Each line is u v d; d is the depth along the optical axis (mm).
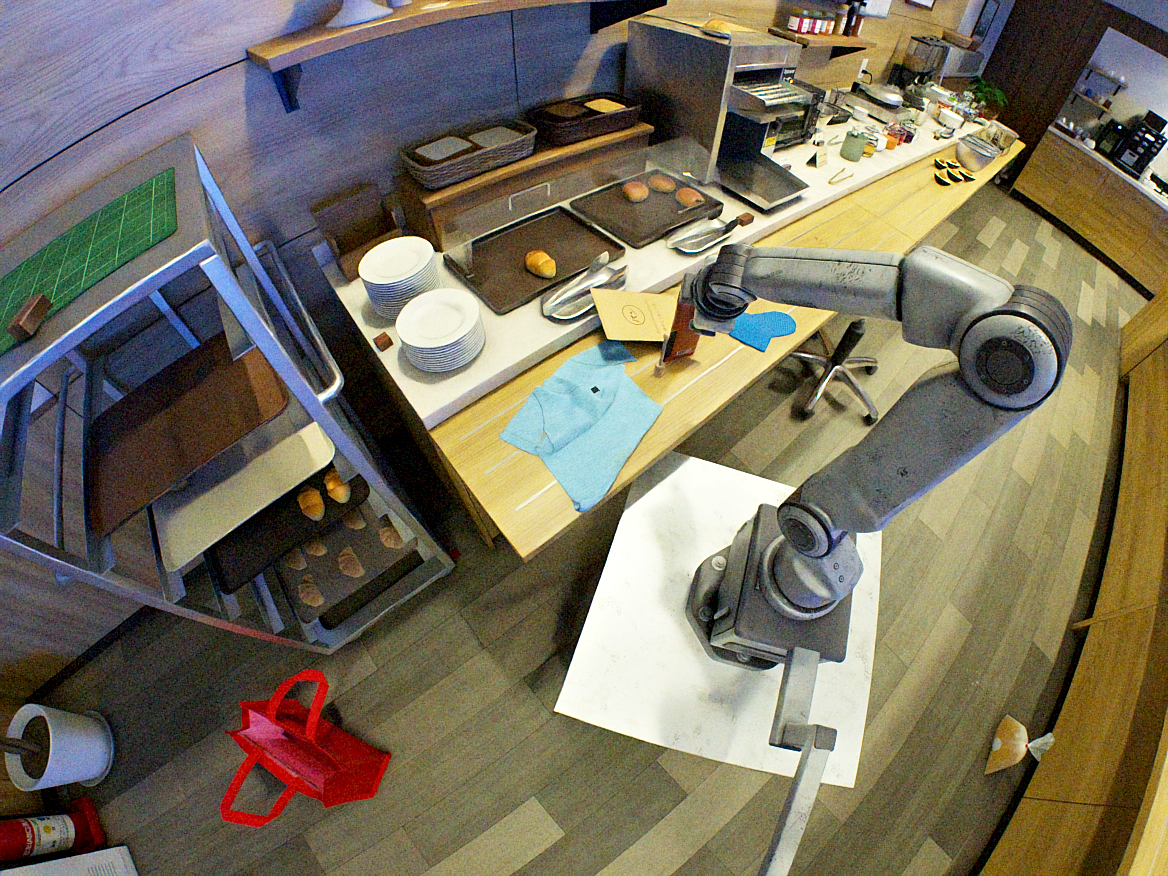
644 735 645
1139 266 2664
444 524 1564
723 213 1156
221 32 527
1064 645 1244
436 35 798
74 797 887
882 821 1014
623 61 1147
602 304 889
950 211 1418
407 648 1335
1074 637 1255
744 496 871
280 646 1302
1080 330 2322
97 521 506
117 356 775
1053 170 2962
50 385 674
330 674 1269
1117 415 1899
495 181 978
